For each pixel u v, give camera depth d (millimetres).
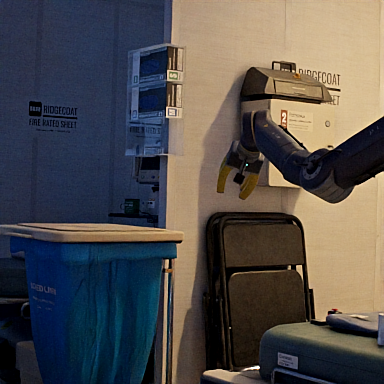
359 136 1738
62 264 2497
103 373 2585
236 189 3331
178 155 3037
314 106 3320
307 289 3430
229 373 2241
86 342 2534
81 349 2523
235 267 3235
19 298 3643
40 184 5483
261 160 2182
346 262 3699
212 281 3201
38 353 2693
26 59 5411
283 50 3467
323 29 3604
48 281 2590
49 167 5520
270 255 3343
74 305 2498
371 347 1971
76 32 5622
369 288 3788
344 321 2195
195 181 3214
